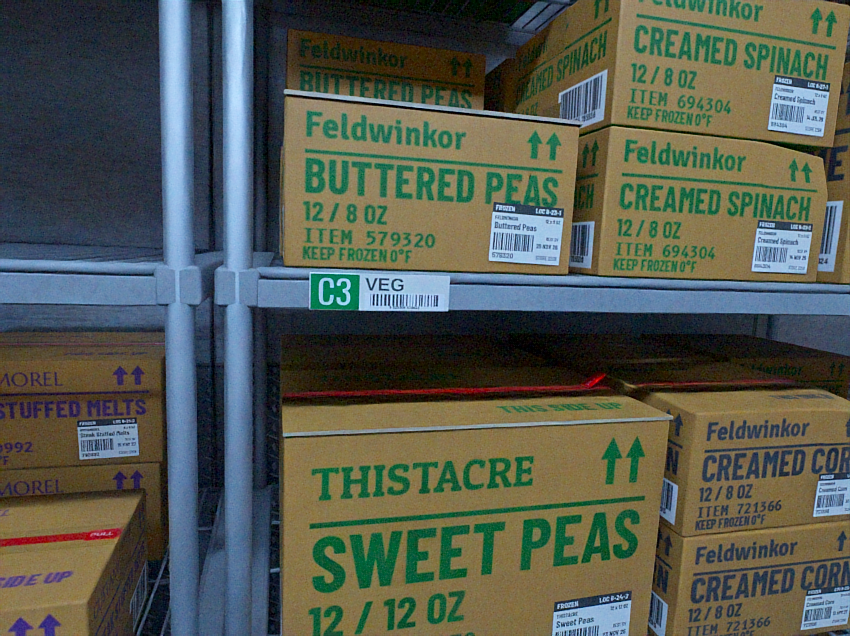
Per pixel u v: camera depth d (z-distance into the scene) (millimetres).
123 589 623
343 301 506
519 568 613
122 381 790
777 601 710
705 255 614
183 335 479
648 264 599
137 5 966
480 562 600
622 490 634
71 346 858
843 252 665
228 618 528
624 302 581
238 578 520
